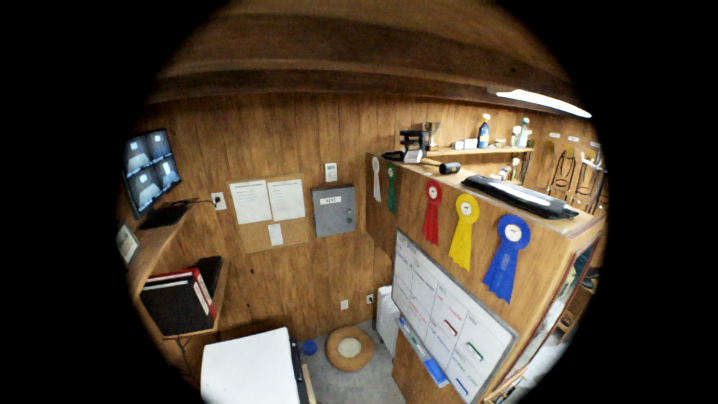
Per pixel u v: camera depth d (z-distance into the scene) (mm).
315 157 1444
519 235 563
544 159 2279
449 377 965
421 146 1375
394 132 1592
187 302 852
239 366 834
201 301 890
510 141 2104
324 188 1498
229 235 1416
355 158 1552
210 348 894
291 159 1390
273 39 373
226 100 1128
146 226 862
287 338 984
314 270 1785
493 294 708
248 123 1218
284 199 1454
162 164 957
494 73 586
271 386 771
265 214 1442
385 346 2013
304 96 1278
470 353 819
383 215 1442
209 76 777
